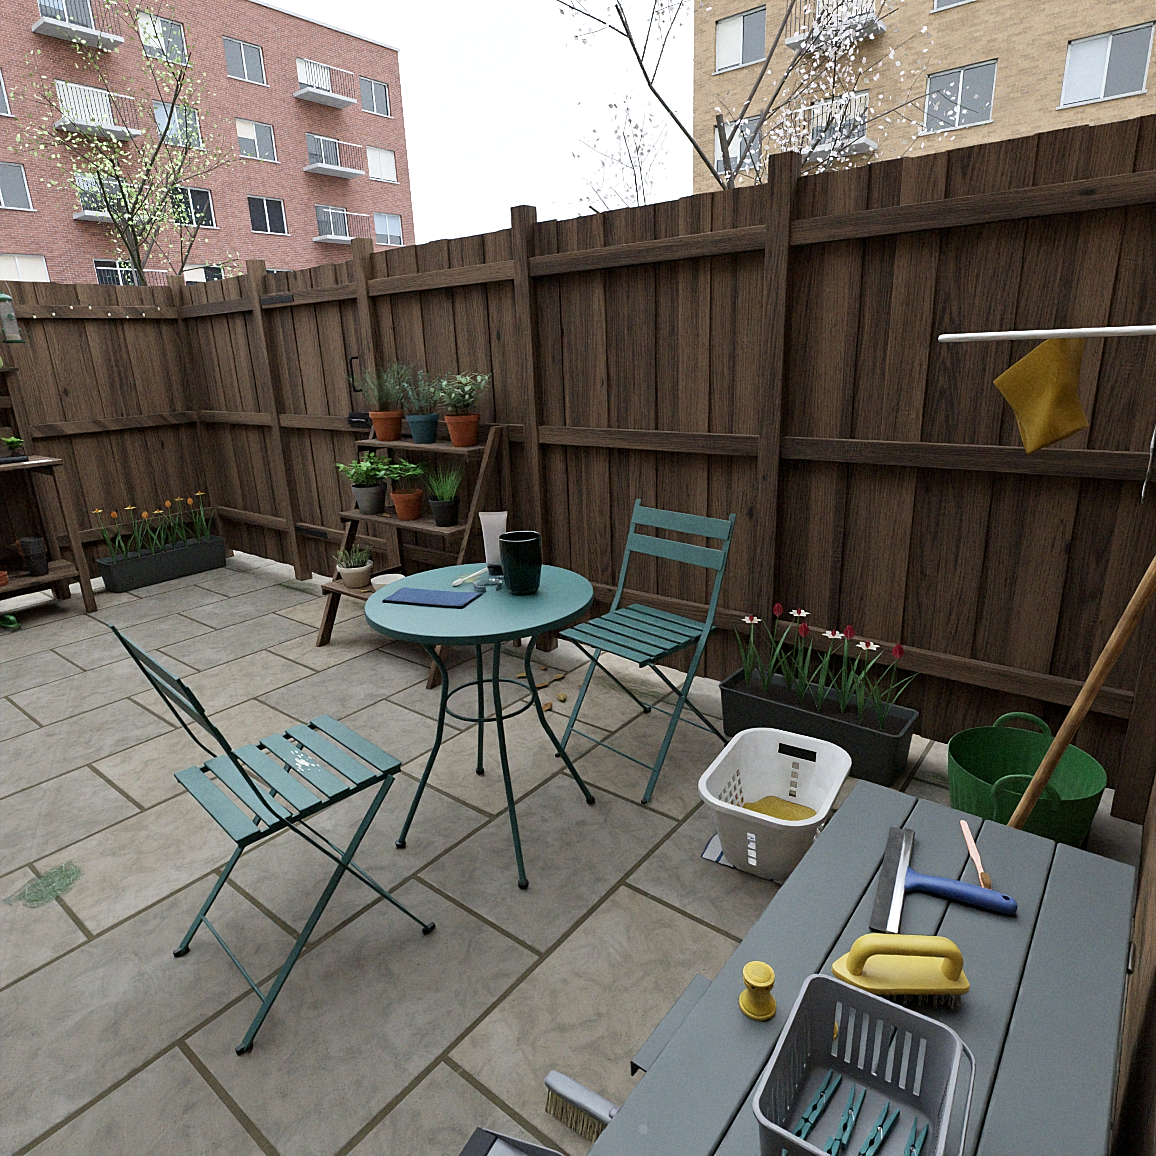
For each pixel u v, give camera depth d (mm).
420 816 2211
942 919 1069
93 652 3575
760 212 2310
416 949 1718
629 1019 1518
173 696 1473
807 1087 829
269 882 1956
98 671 3351
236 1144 1307
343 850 2072
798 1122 781
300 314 3971
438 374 3419
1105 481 1939
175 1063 1462
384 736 2682
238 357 4477
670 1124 798
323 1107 1364
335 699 2985
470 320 3196
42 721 2897
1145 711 1968
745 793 2162
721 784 2027
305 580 4596
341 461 4080
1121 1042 1428
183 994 1621
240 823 1452
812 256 2254
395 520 3283
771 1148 687
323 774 1610
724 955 1667
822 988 832
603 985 1601
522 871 1898
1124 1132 1117
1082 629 2058
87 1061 1473
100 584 4683
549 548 3249
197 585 4586
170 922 1832
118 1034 1530
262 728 2774
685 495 2743
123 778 2476
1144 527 1906
